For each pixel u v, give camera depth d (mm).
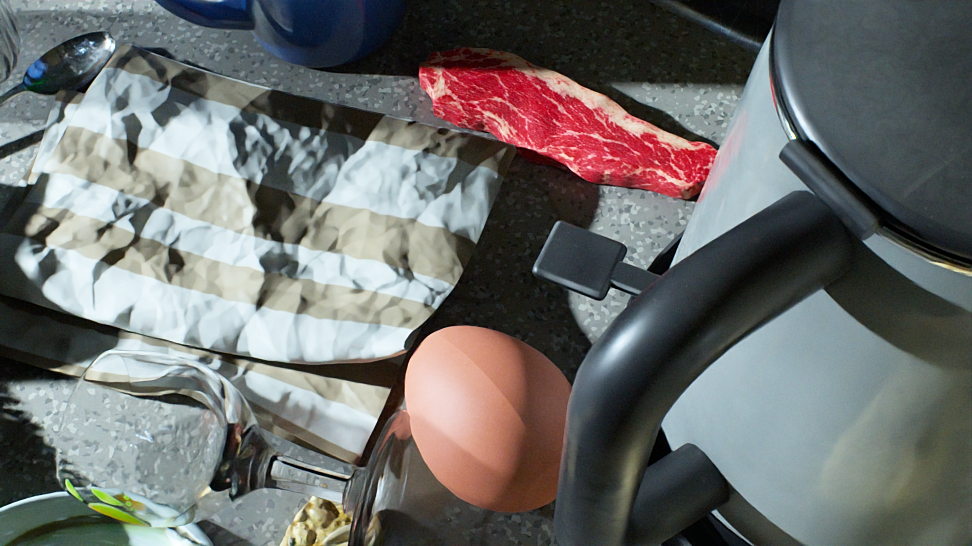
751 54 594
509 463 449
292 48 586
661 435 469
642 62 594
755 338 372
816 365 355
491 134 578
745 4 605
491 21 609
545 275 497
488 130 576
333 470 504
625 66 593
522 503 459
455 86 580
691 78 589
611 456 326
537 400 455
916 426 353
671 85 587
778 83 324
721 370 399
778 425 387
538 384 458
